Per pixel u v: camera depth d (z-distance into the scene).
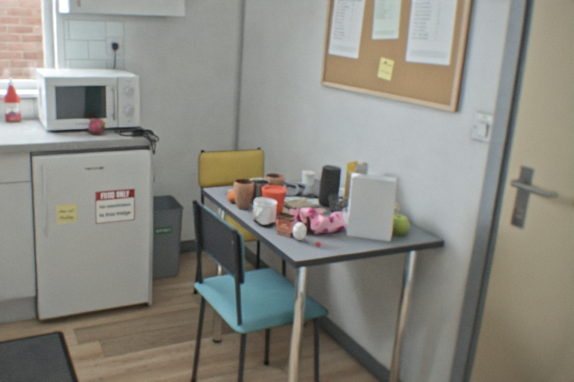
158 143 3.361
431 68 1.982
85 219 2.651
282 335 2.697
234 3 3.318
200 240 2.147
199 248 2.148
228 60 3.393
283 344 2.623
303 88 2.782
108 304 2.804
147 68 3.224
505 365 1.774
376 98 2.281
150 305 2.936
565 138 1.544
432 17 1.960
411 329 2.179
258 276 2.240
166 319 2.807
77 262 2.690
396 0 2.122
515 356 1.737
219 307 2.031
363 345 2.470
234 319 1.943
